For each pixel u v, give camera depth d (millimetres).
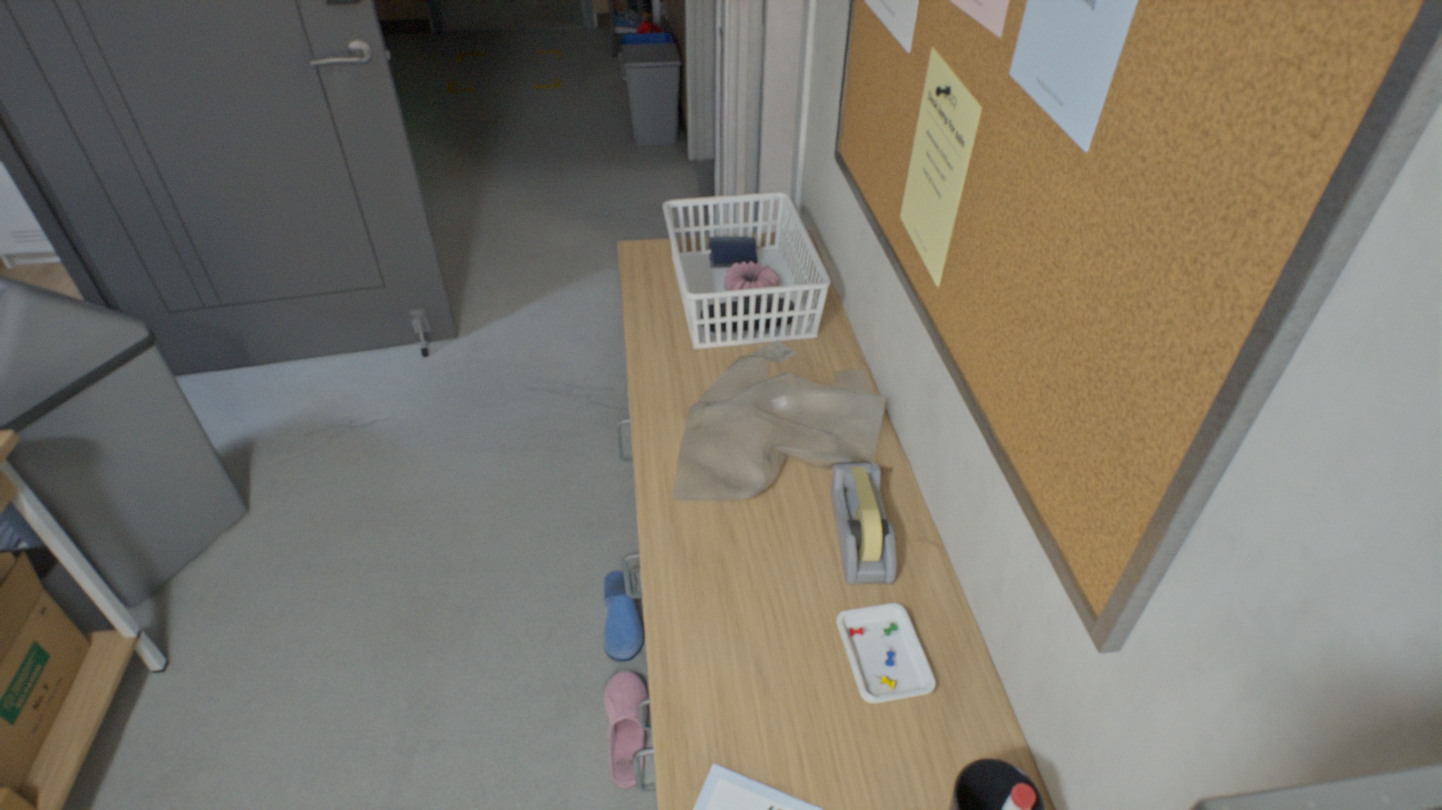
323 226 2556
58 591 1840
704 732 836
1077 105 621
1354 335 417
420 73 4907
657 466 1118
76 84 2158
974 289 836
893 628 917
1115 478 614
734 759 815
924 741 831
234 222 2484
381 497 2370
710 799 784
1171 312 535
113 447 1900
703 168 3973
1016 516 815
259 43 2197
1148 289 557
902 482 1099
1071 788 749
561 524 2299
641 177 3903
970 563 942
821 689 873
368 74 2308
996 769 722
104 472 1896
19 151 2278
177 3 2097
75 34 2088
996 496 857
